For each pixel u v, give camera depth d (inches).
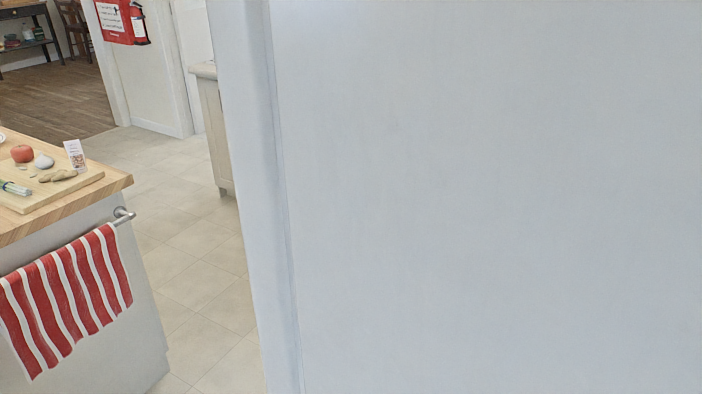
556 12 10.67
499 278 14.73
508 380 16.44
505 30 11.41
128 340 69.15
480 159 13.27
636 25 9.99
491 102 12.38
